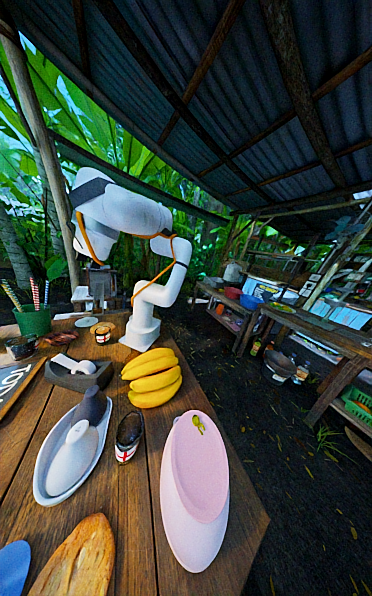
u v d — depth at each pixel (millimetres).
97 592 229
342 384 1146
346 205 2286
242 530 282
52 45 1248
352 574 881
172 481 259
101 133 2530
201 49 977
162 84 1100
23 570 236
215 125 1311
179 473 258
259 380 1620
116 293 1265
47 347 506
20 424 341
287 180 1702
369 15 822
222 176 1892
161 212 348
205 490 253
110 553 244
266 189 1952
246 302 1777
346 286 1216
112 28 979
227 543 270
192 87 1102
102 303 930
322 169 1525
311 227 3448
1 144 41065
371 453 1303
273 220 3698
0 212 2043
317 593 815
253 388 1510
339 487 1093
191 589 244
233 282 2349
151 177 4463
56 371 397
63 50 1312
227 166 1554
